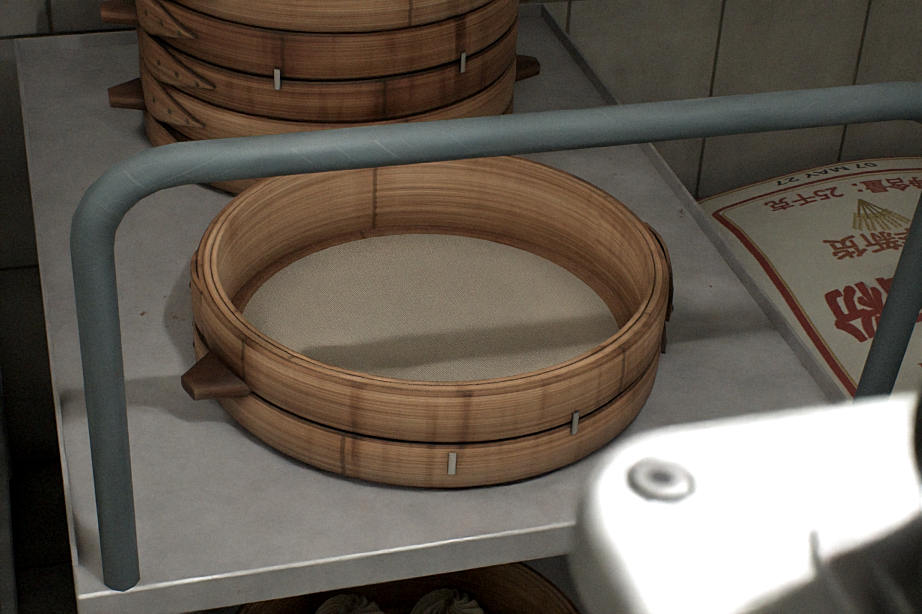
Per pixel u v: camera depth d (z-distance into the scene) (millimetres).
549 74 1736
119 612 1074
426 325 1300
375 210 1409
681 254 1444
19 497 2065
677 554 115
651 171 1568
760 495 121
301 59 1387
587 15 1974
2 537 1712
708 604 111
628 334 1174
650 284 1229
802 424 128
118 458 986
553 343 1287
